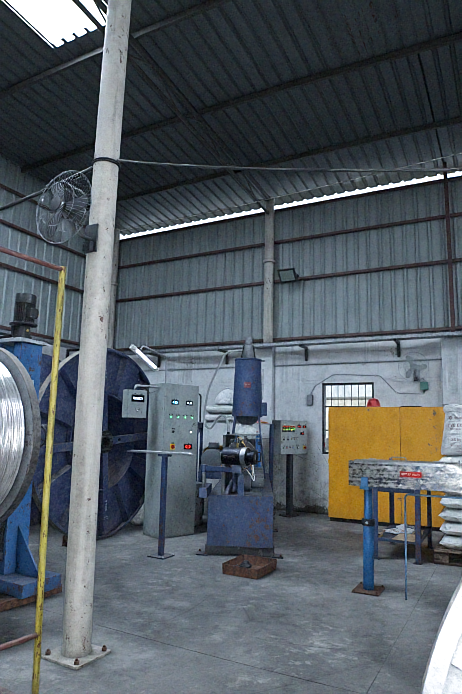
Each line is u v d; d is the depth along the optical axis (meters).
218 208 10.341
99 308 3.103
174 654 2.934
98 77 6.944
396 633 3.311
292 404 8.729
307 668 2.794
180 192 9.848
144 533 6.278
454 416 5.328
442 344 7.611
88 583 2.887
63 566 4.722
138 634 3.209
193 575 4.578
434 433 7.044
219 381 9.466
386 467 4.191
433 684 0.830
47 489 2.384
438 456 6.976
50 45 6.420
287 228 9.555
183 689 2.529
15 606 3.599
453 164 8.294
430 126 7.344
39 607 2.303
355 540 6.233
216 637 3.201
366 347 8.269
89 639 2.866
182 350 9.551
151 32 6.021
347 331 8.720
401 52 6.087
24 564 3.868
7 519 3.880
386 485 4.170
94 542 2.951
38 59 6.670
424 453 7.068
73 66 6.631
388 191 8.674
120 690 2.496
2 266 8.873
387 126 7.526
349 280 8.844
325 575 4.673
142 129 7.929
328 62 6.412
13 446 3.439
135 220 11.044
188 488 6.386
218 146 8.343
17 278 9.111
